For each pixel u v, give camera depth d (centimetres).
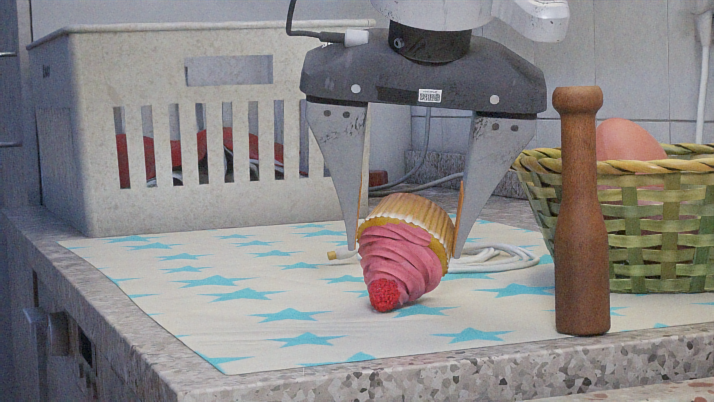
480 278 97.3
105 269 110.7
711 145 100.4
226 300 91.5
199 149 155.1
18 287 210.4
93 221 138.4
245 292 94.9
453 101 77.7
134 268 110.7
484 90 77.3
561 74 155.1
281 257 114.3
